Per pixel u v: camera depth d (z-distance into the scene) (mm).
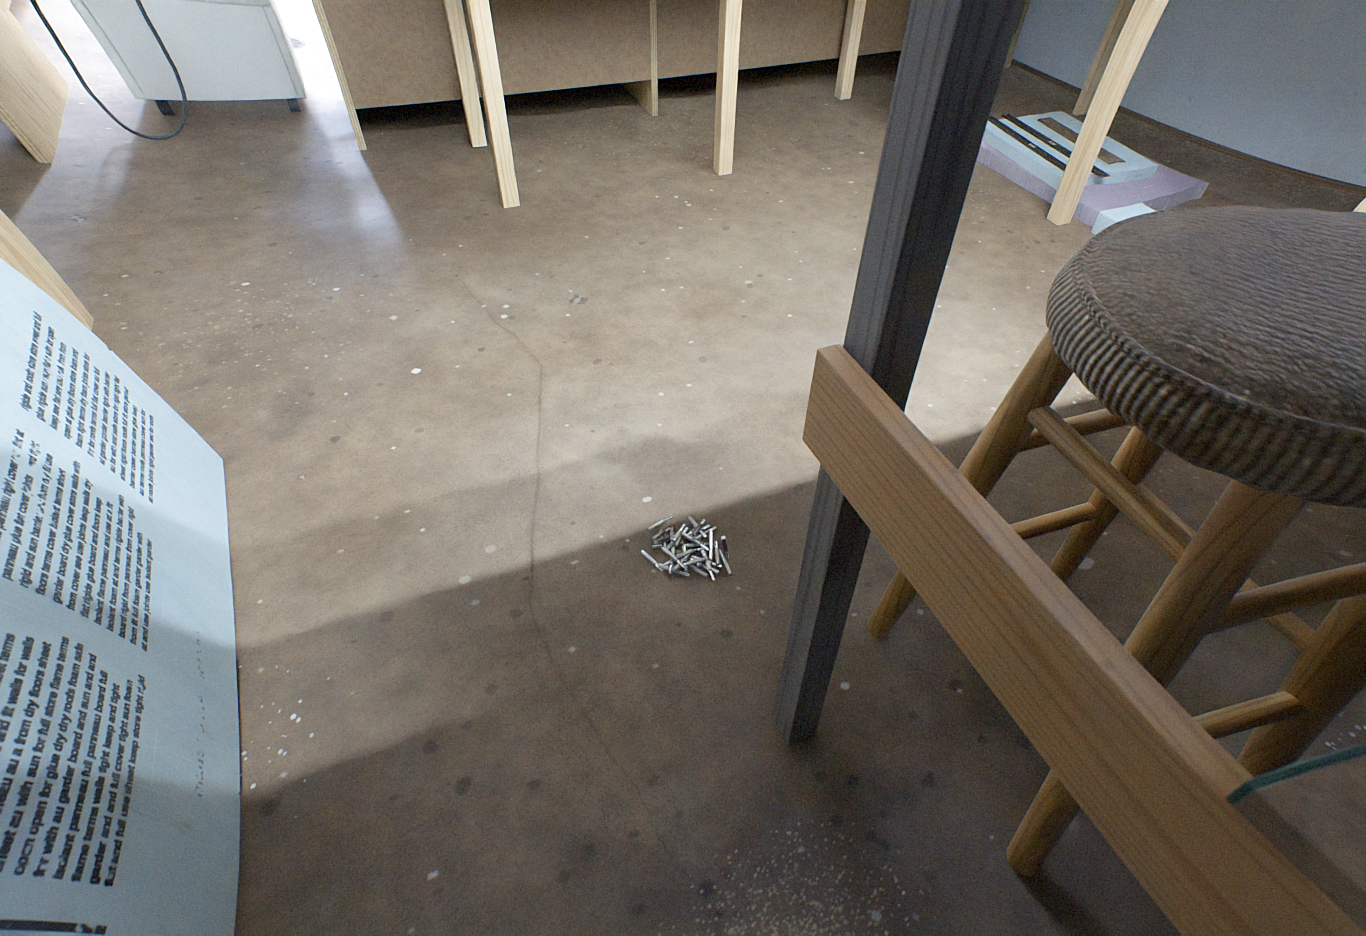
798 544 1093
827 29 2302
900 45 2432
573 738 877
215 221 1711
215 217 1724
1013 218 1848
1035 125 2095
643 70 2163
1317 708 757
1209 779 322
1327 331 499
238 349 1384
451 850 790
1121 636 1000
